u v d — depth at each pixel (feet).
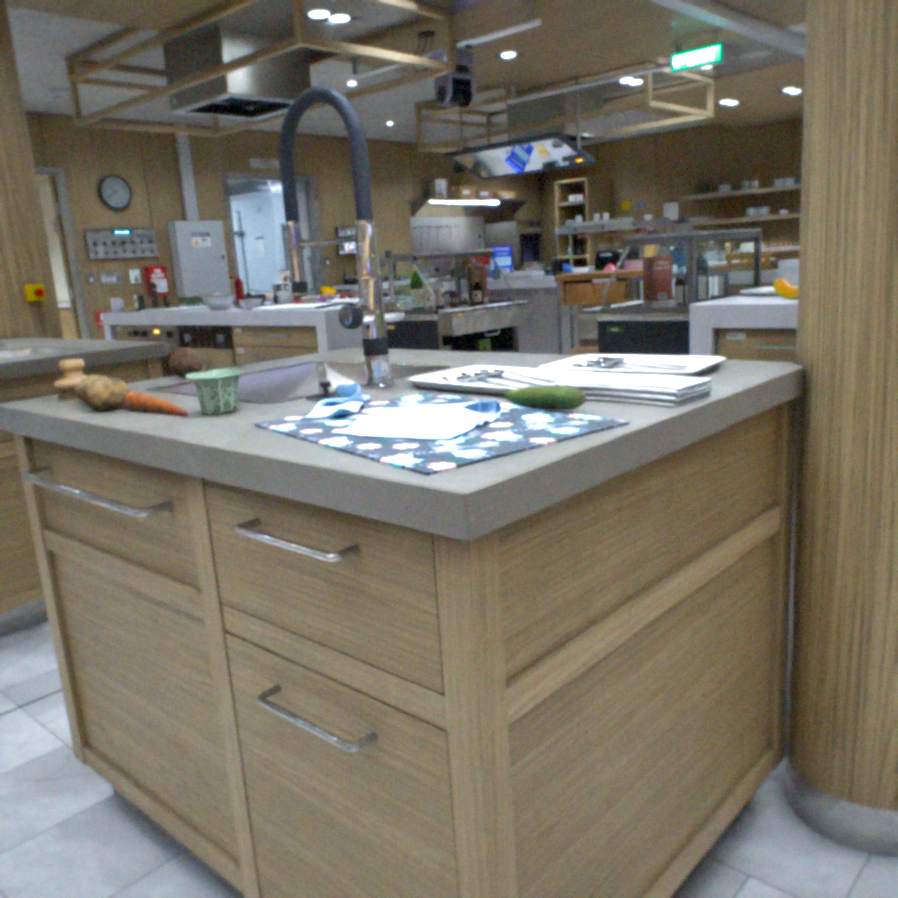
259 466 3.395
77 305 24.551
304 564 3.452
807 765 5.157
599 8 15.399
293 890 4.136
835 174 4.323
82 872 5.274
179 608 4.345
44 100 21.548
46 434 4.869
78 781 6.244
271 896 4.331
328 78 21.204
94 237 24.339
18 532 8.789
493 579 2.885
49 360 8.767
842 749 4.923
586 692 3.530
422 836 3.295
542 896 3.441
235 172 27.656
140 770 5.287
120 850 5.455
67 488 4.654
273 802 4.082
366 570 3.174
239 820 4.367
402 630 3.102
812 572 4.883
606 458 3.234
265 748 4.020
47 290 12.722
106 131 24.369
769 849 5.076
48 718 7.185
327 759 3.656
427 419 3.620
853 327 4.388
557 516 3.222
